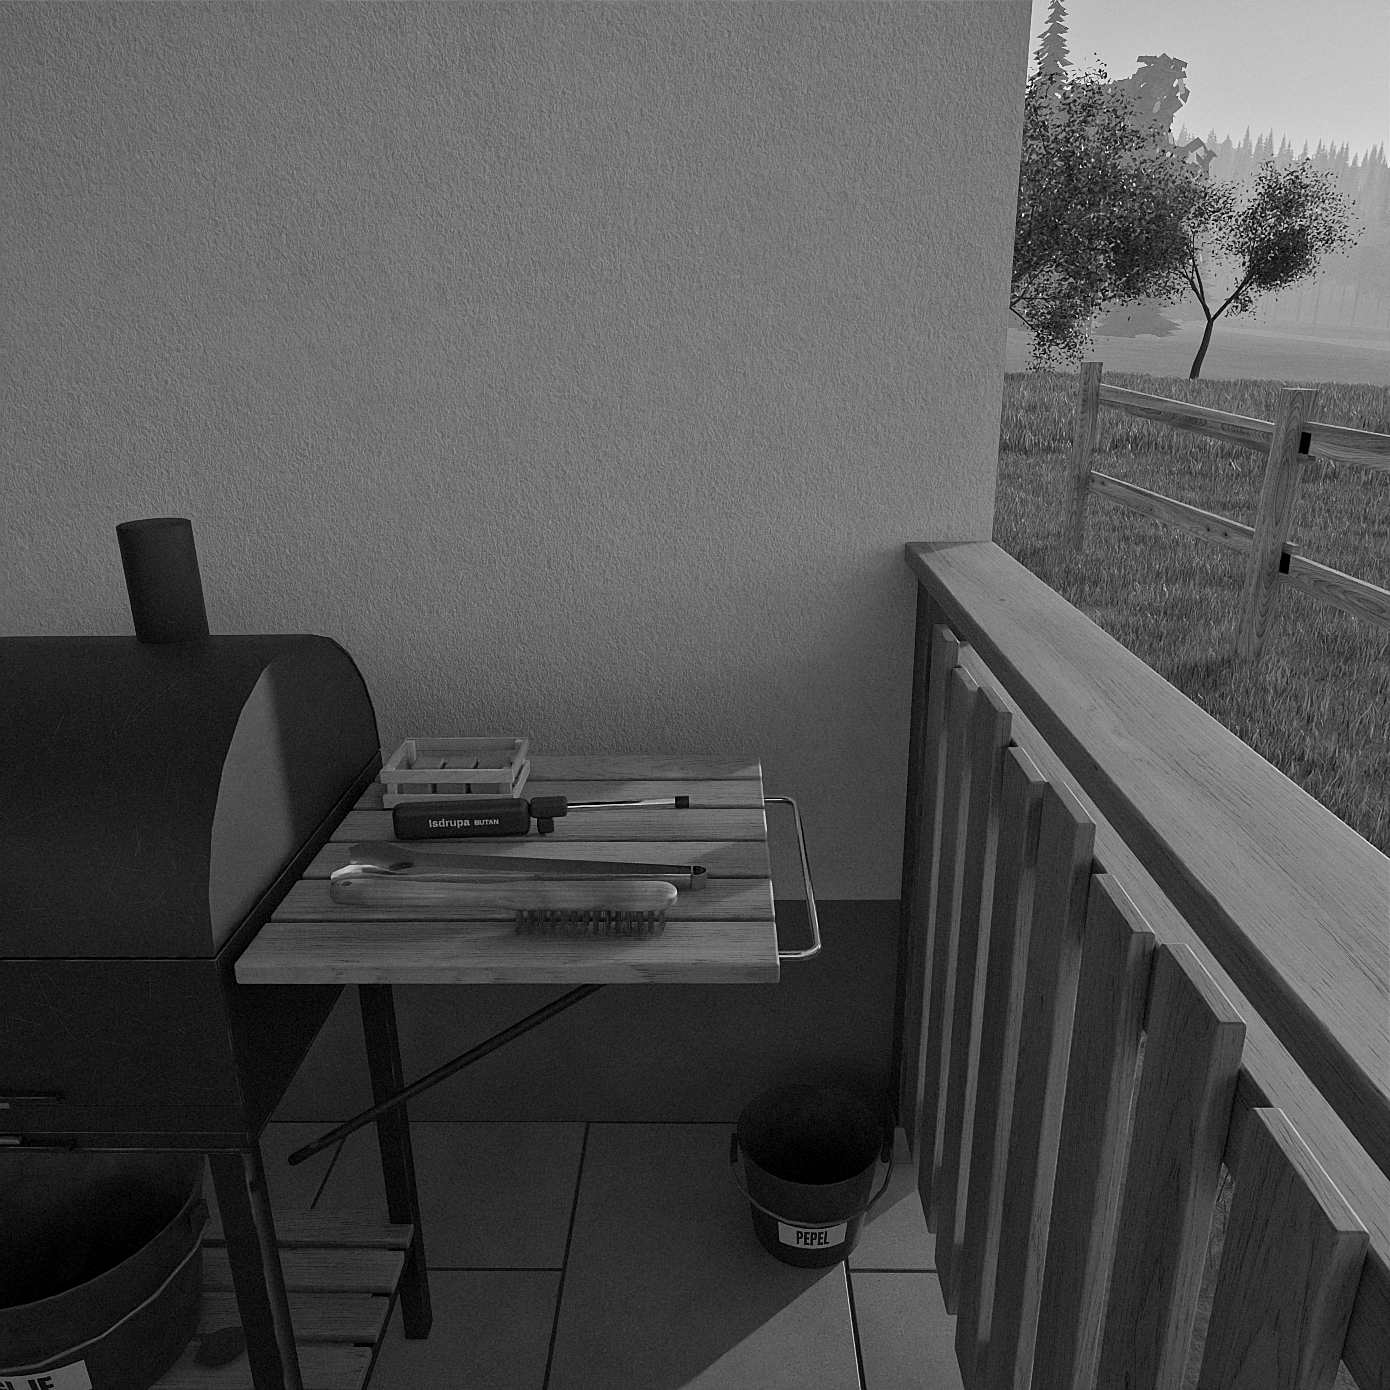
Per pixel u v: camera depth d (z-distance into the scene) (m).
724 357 1.413
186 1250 1.162
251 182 1.355
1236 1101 0.621
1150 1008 0.746
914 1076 1.568
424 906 0.885
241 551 1.510
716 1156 1.739
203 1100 0.849
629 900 0.824
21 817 0.810
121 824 0.806
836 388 1.424
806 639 1.536
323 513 1.490
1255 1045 0.634
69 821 0.808
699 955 0.811
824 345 1.406
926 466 1.454
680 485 1.469
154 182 1.357
